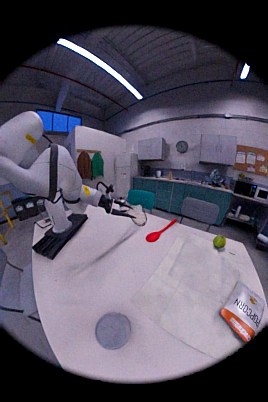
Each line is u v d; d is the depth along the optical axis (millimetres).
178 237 429
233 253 254
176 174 2264
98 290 193
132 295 187
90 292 183
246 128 733
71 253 314
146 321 117
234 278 157
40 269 201
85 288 191
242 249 254
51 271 212
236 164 1182
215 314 88
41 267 211
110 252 349
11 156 70
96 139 2011
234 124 877
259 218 960
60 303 127
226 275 180
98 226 530
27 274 296
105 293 188
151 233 451
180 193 1852
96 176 2404
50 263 241
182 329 84
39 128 103
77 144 1668
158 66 831
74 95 1635
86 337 68
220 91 665
